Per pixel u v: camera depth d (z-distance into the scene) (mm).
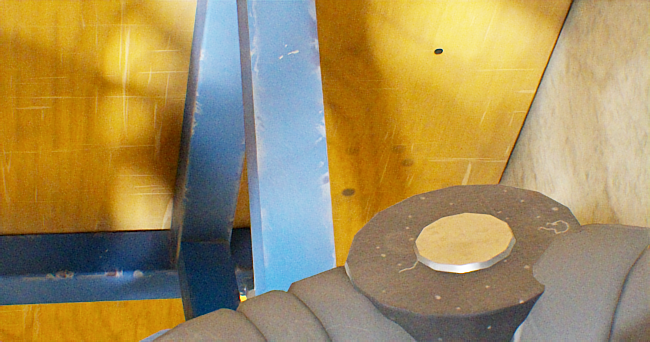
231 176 648
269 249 449
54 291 700
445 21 626
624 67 584
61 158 661
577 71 634
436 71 652
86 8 587
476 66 653
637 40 572
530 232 125
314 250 452
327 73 642
